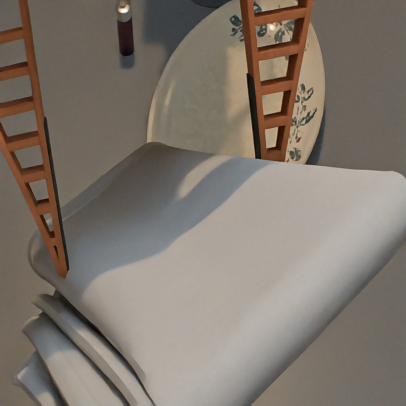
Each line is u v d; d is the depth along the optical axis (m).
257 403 0.597
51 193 0.352
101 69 0.741
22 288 0.638
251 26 0.348
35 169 0.354
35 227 0.664
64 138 0.705
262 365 0.245
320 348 0.617
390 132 0.712
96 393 0.283
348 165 0.695
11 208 0.672
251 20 0.348
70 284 0.354
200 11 0.775
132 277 0.312
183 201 0.364
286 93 0.366
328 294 0.254
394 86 0.736
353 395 0.600
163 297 0.287
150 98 0.726
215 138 0.697
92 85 0.733
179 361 0.249
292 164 0.320
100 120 0.714
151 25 0.766
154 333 0.266
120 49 0.745
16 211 0.671
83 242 0.379
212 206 0.339
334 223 0.266
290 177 0.308
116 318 0.289
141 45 0.755
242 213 0.315
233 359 0.244
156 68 0.742
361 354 0.615
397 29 0.769
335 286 0.255
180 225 0.347
